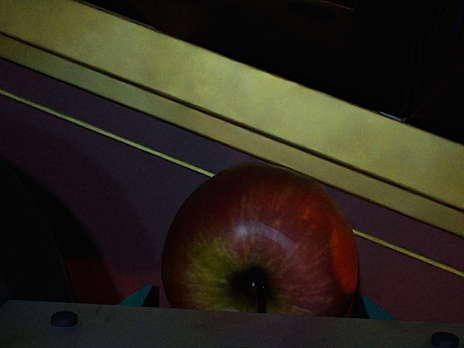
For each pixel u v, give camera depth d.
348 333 0.188
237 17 0.586
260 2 0.513
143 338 0.181
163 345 0.177
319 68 0.694
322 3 0.465
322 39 0.565
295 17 0.523
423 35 0.722
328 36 0.549
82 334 0.182
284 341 0.182
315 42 0.585
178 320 0.192
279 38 0.615
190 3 0.592
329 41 0.565
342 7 0.460
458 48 0.479
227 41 0.715
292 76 0.795
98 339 0.179
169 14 0.672
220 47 0.765
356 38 0.618
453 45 0.504
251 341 0.181
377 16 0.886
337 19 0.491
